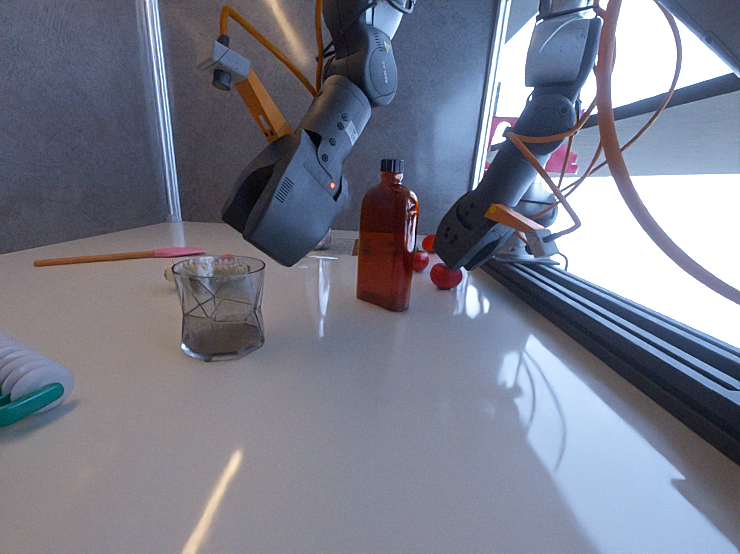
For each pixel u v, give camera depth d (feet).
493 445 0.794
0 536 0.541
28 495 0.611
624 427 0.882
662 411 0.957
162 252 2.329
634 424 0.896
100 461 0.690
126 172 3.266
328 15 1.214
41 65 2.373
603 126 0.567
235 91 3.674
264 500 0.627
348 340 1.276
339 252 2.832
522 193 1.562
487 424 0.864
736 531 0.619
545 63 1.253
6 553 0.518
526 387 1.037
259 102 1.078
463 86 3.601
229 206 1.177
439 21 3.429
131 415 0.824
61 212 2.597
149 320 1.350
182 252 2.379
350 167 3.884
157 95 3.619
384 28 1.239
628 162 17.266
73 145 2.667
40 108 2.384
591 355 1.268
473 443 0.796
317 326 1.383
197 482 0.656
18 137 2.248
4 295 1.518
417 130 3.745
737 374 0.986
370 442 0.781
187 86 3.672
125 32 3.145
